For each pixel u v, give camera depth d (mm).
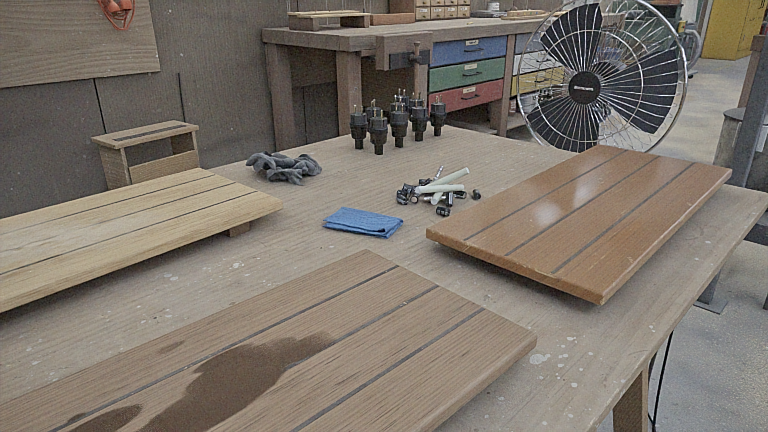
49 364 496
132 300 598
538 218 715
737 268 2147
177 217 721
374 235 751
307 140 3199
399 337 471
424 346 458
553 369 487
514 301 593
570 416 433
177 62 2499
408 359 443
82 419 382
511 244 642
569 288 563
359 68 2440
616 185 834
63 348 518
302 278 568
